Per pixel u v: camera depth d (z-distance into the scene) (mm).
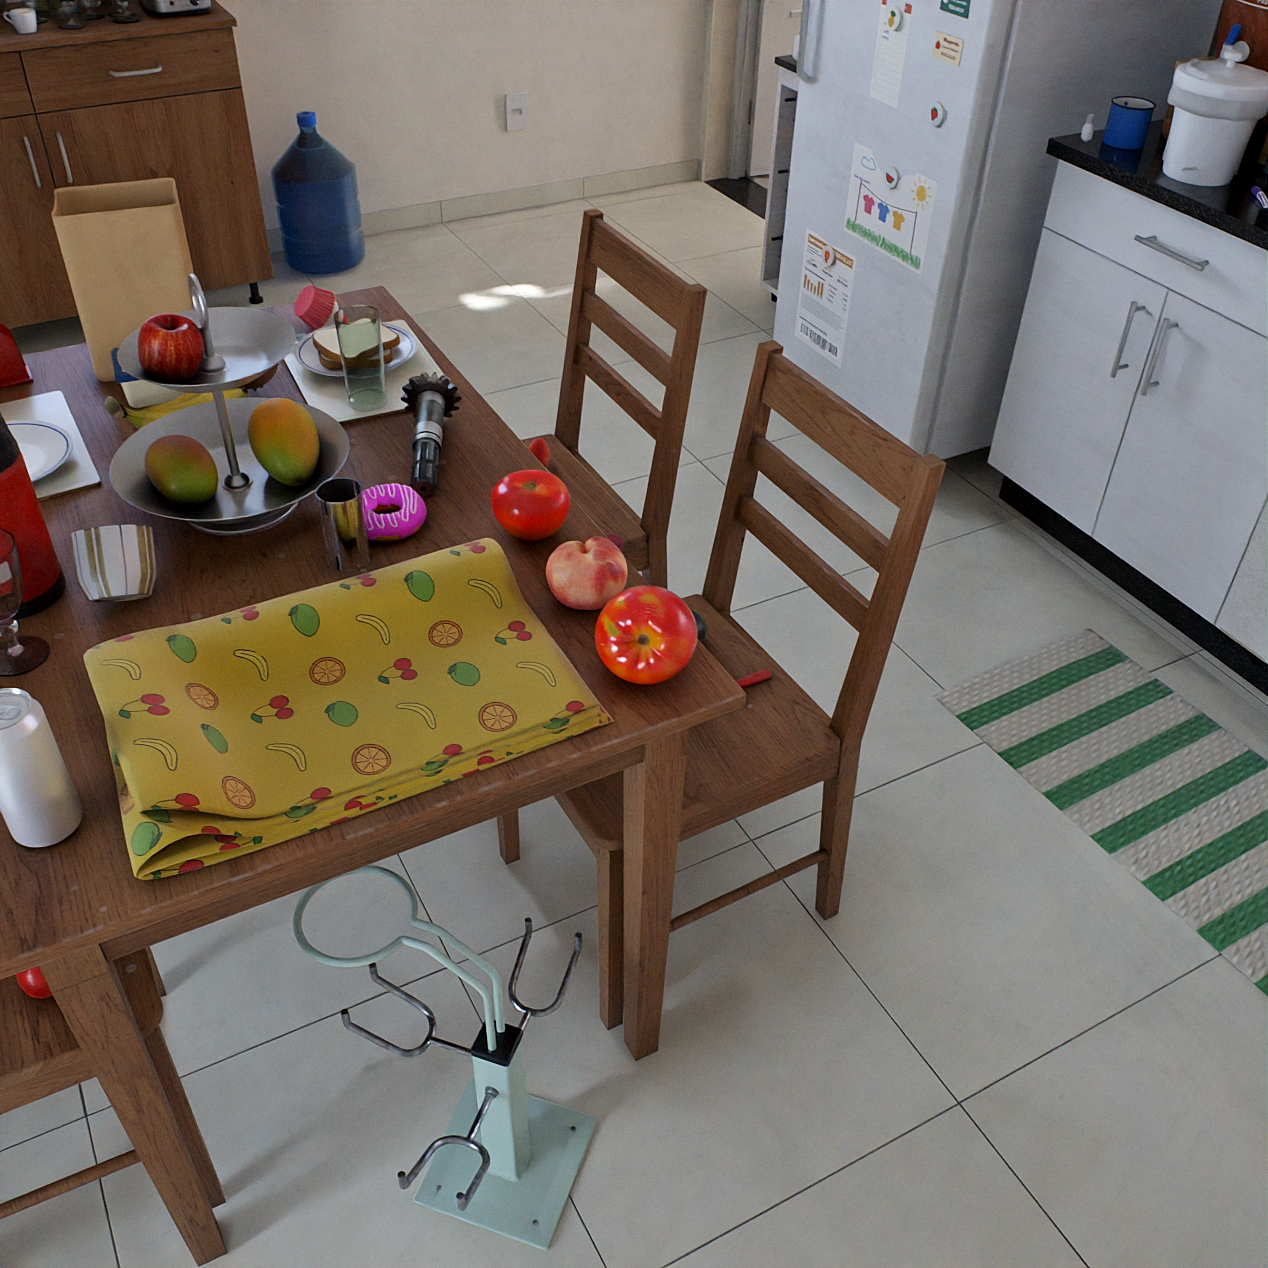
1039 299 2643
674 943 1995
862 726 1739
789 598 2713
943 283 2690
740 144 4702
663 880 1568
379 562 1515
